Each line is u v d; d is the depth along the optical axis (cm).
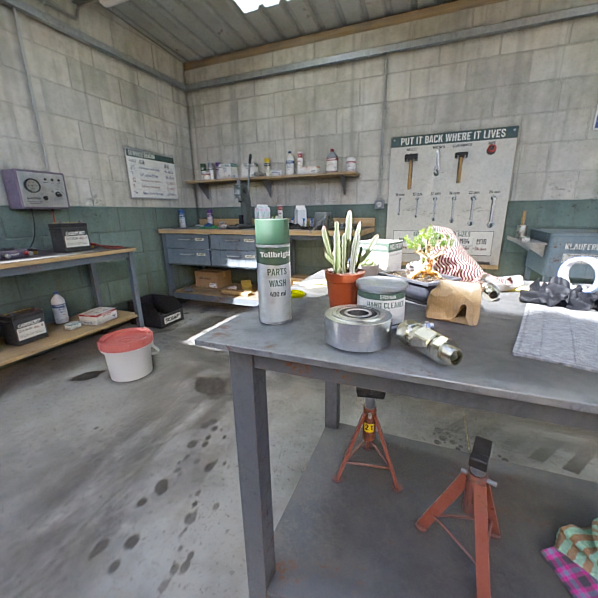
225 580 92.5
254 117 337.9
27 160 225.9
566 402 35.8
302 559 77.9
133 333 219.7
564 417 40.3
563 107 245.6
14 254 190.5
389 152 298.4
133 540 104.0
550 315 62.7
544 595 70.0
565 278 82.3
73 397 186.6
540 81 246.9
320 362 46.4
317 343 52.1
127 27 287.8
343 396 184.0
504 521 86.8
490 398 43.1
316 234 272.5
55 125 240.5
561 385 38.7
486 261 289.6
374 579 73.5
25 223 228.0
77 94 253.1
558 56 239.4
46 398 185.9
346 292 66.5
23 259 187.8
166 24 288.8
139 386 197.6
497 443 145.3
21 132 221.3
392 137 292.3
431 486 98.1
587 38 231.3
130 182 302.4
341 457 110.1
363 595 70.5
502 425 157.4
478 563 69.9
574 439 147.2
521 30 243.3
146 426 160.2
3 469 134.2
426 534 83.6
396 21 271.2
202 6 265.3
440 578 73.5
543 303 72.5
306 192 337.7
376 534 83.7
